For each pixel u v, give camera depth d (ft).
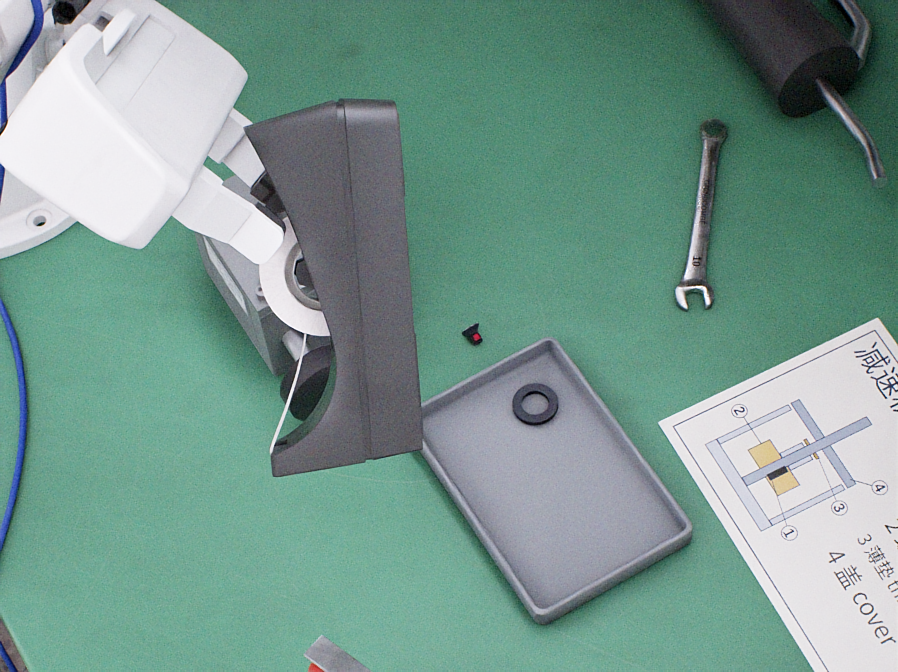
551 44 4.527
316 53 4.583
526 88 4.472
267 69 4.575
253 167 3.200
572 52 4.510
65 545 4.034
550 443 4.021
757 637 3.784
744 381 4.052
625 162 4.347
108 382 4.210
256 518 4.019
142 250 4.365
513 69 4.502
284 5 4.665
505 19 4.576
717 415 4.020
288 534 3.995
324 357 3.967
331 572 3.945
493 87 4.483
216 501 4.047
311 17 4.638
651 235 4.248
